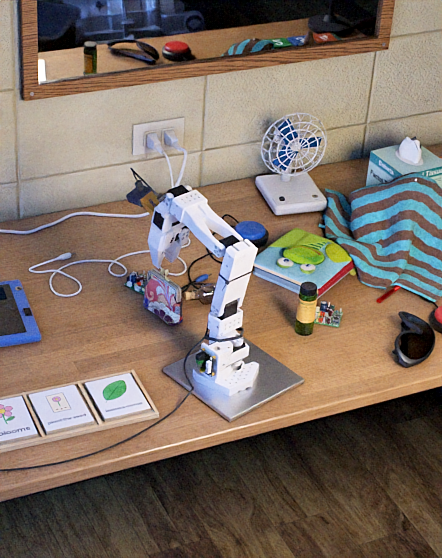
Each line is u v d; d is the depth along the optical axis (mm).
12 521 2982
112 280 2483
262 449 3241
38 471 2026
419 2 2819
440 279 2542
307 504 3085
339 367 2295
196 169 2800
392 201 2576
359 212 2607
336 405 2216
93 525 2986
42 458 2052
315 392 2232
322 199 2737
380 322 2418
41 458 2052
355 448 3264
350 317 2426
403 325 2385
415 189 2563
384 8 2765
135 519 3010
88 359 2272
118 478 3122
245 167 2854
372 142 2973
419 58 2902
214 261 2560
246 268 2139
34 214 2684
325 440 3283
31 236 2598
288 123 2669
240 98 2751
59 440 2090
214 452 3221
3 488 1992
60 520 2993
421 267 2562
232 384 2198
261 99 2776
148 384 2224
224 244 2119
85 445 2083
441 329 2391
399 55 2873
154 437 2109
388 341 2369
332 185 2844
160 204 2191
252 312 2421
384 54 2854
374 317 2430
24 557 2891
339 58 2807
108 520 3002
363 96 2891
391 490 3142
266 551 2949
